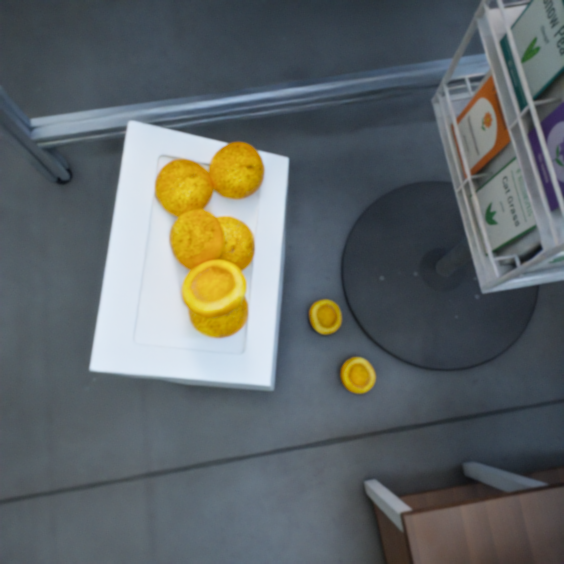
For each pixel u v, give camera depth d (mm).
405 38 1378
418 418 1167
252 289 702
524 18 516
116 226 658
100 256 1251
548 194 518
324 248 1254
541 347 1201
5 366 1194
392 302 1199
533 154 532
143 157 685
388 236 1234
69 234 1263
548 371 1189
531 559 702
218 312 613
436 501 1045
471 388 1181
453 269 1126
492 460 1148
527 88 498
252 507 1128
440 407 1172
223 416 1169
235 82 1351
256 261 711
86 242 1258
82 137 1105
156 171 688
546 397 1177
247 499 1131
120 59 1367
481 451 1152
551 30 481
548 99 496
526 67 522
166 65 1362
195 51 1371
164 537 1115
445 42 1375
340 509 1126
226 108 1088
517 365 1192
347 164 1301
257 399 1177
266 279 711
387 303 1199
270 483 1138
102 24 1390
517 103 521
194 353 661
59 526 1120
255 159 699
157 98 1342
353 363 1151
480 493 1048
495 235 650
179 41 1378
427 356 1178
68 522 1122
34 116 1331
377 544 1111
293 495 1133
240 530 1118
